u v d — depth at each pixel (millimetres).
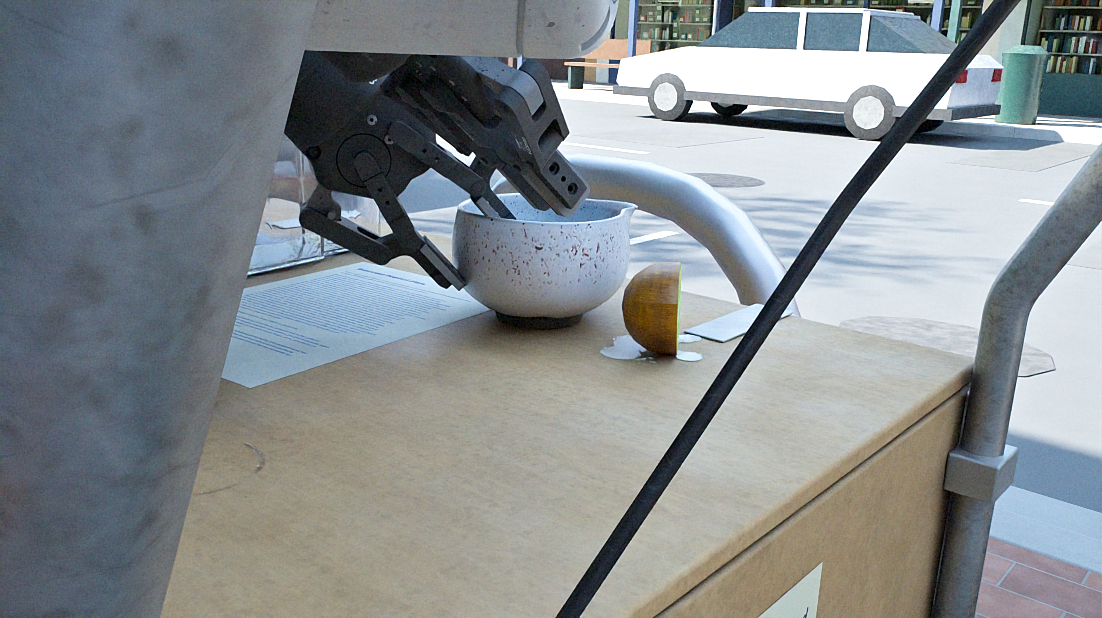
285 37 71
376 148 556
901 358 584
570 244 577
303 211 557
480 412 480
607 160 935
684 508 388
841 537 460
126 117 66
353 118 547
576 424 469
